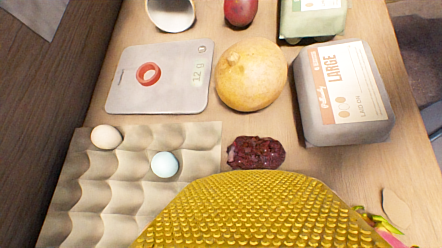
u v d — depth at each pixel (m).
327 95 0.258
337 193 0.278
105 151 0.355
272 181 0.138
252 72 0.268
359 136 0.246
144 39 0.477
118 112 0.391
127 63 0.435
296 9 0.320
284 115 0.335
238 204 0.107
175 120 0.377
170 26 0.460
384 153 0.283
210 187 0.136
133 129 0.361
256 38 0.293
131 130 0.360
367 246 0.067
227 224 0.087
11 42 0.313
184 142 0.320
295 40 0.357
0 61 0.299
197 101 0.360
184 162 0.313
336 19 0.308
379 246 0.067
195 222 0.091
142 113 0.380
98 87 0.454
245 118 0.348
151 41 0.470
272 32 0.402
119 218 0.312
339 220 0.084
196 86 0.373
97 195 0.348
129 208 0.323
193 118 0.370
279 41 0.390
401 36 1.228
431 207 0.252
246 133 0.338
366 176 0.278
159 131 0.349
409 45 1.197
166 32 0.469
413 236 0.246
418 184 0.263
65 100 0.390
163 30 0.452
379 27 0.354
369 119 0.237
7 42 0.308
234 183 0.141
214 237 0.079
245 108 0.301
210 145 0.341
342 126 0.241
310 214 0.090
